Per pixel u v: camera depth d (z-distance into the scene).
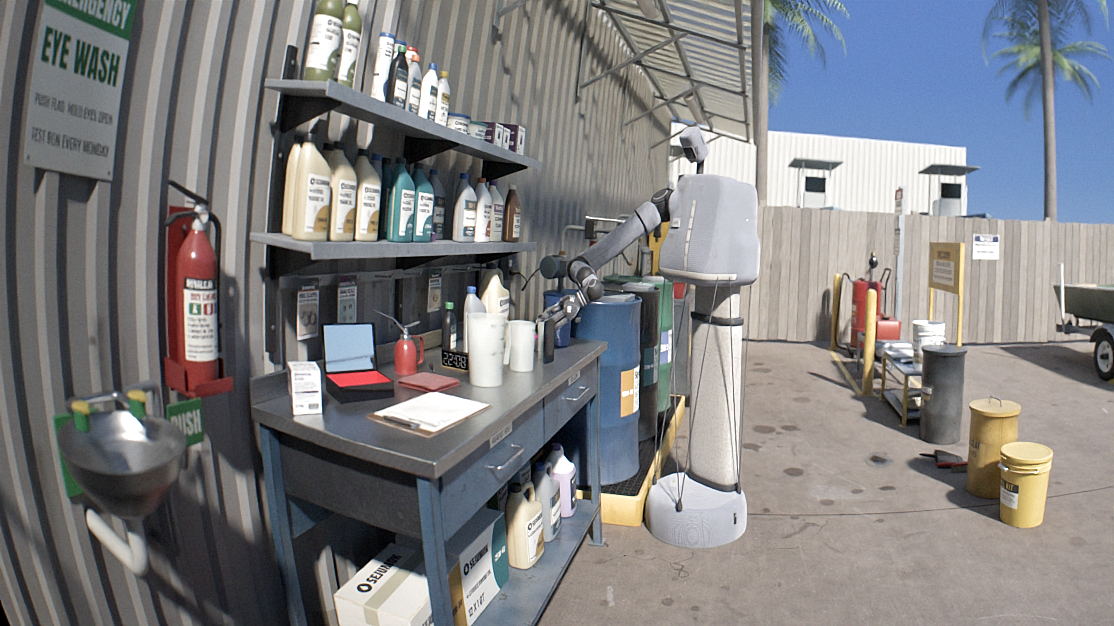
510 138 2.330
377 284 1.567
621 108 5.176
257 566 0.788
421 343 1.567
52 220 0.314
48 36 0.285
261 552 0.815
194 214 0.700
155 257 0.612
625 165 5.433
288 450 0.921
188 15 0.701
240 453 0.823
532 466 2.732
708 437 2.843
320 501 0.927
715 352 2.876
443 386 1.406
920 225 8.878
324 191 1.061
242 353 0.882
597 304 2.757
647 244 6.828
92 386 0.385
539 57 3.062
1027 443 3.144
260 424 0.877
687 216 2.778
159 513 0.505
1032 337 9.034
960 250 4.953
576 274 2.289
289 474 0.913
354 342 1.244
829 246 8.599
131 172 0.554
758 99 5.571
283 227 1.027
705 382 2.888
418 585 1.122
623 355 2.854
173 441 0.488
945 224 8.951
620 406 2.809
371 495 0.965
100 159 0.453
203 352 0.678
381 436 0.995
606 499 2.575
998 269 9.035
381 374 1.273
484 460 1.254
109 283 0.473
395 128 1.539
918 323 5.152
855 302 7.659
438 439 1.079
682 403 4.405
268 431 0.882
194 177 0.746
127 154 0.542
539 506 1.874
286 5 1.052
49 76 0.298
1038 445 3.103
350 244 1.116
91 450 0.309
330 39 1.058
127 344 0.511
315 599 1.001
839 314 8.256
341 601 0.925
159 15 0.609
